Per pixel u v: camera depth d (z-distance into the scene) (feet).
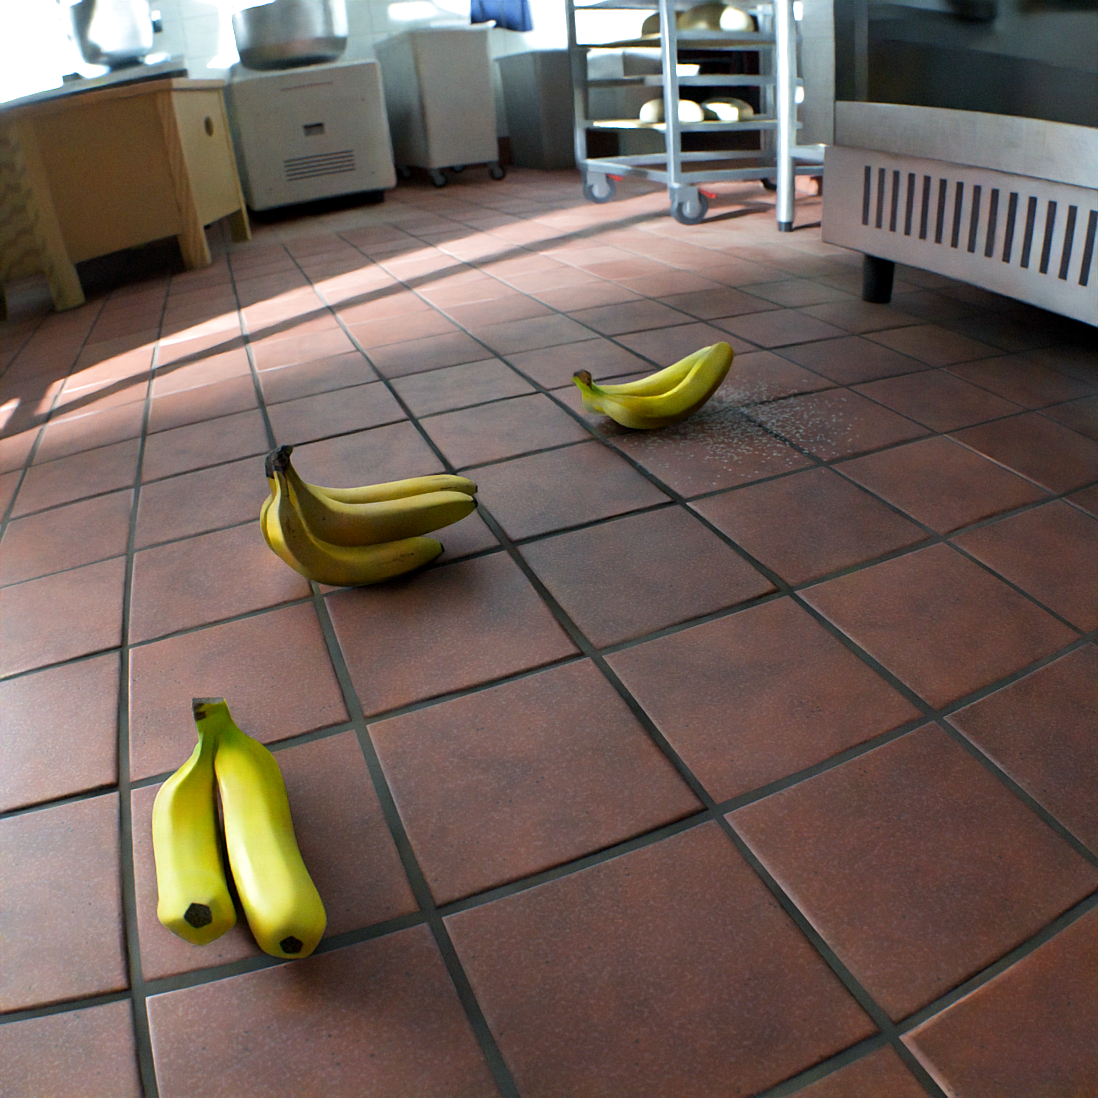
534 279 4.779
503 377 3.299
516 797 1.431
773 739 1.511
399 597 2.002
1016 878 1.159
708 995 1.059
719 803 1.390
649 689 1.663
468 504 2.104
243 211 7.299
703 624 1.834
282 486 1.858
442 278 4.999
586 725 1.580
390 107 10.254
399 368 3.508
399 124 10.103
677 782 1.434
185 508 2.509
